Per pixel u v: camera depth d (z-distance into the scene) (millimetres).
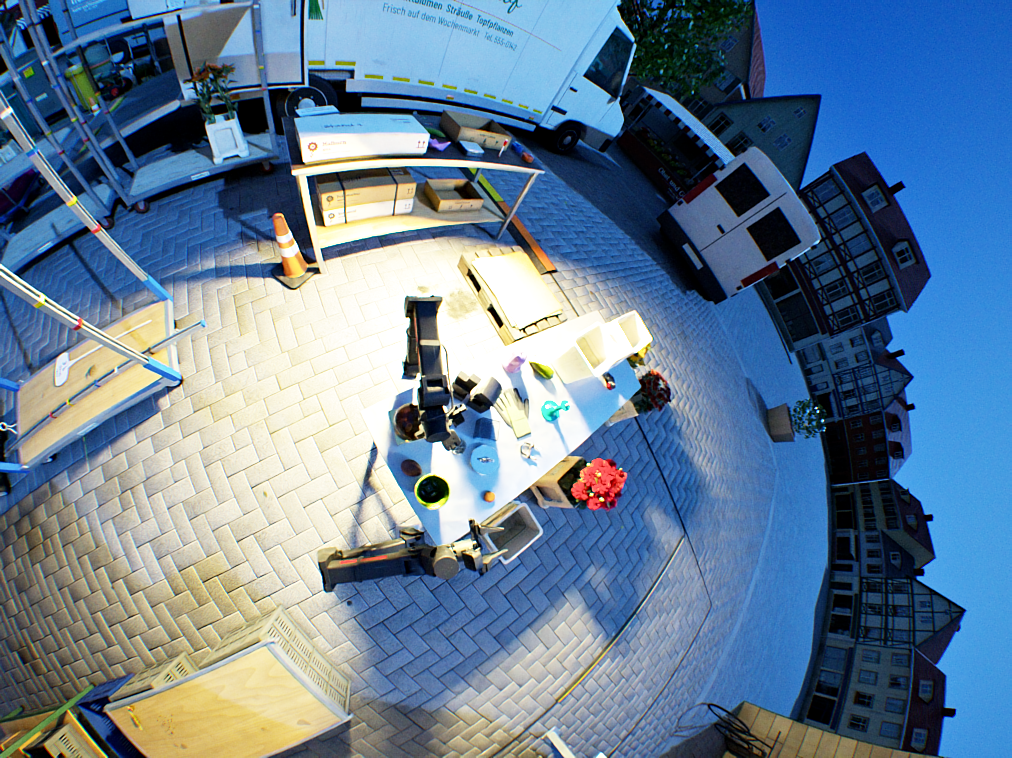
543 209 2649
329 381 1251
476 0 944
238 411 984
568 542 1548
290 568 879
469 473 929
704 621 1900
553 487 1325
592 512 1703
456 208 1708
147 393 636
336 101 1455
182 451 779
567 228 2715
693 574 1999
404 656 932
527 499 1530
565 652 1264
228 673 379
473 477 930
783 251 2380
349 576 463
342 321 1370
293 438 1088
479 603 1202
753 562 2741
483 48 1473
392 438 852
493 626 1177
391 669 874
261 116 1428
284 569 864
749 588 2533
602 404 1321
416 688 871
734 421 3376
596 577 1547
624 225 3602
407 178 1308
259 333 1128
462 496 891
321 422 1176
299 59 835
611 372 1430
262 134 1203
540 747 893
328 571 449
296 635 724
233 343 1043
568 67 1922
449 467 905
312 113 732
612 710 1180
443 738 764
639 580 1691
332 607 899
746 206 2491
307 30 660
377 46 1108
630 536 1780
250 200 1245
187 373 876
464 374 889
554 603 1367
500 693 1012
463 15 1068
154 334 687
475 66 1664
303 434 1117
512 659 1132
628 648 1445
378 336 1447
